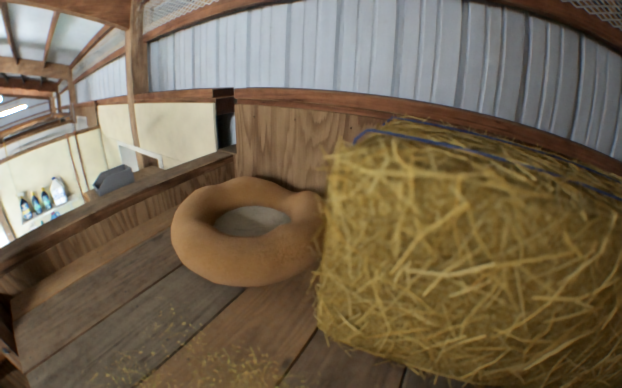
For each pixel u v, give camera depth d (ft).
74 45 6.089
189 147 3.924
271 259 1.548
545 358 0.576
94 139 6.596
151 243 1.996
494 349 0.737
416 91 2.489
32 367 0.529
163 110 4.006
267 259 1.540
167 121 4.043
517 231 0.604
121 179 3.701
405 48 2.352
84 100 9.121
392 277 0.914
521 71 1.780
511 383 0.729
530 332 0.622
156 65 4.633
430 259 0.785
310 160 2.811
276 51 3.131
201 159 3.144
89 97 8.411
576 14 0.987
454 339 0.818
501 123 1.684
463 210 0.666
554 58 1.493
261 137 3.047
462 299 0.775
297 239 1.654
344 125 2.456
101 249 1.784
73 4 2.421
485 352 0.765
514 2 1.368
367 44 2.538
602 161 1.160
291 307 1.531
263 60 3.283
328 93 2.410
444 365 0.902
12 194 3.853
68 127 9.994
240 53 3.426
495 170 0.820
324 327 1.275
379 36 2.434
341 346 1.256
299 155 2.861
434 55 2.227
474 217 0.665
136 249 1.884
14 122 17.808
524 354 0.639
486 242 0.668
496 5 1.632
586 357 0.446
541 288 0.578
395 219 0.797
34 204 4.498
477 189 0.654
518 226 0.600
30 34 3.779
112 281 1.479
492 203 0.631
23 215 4.302
